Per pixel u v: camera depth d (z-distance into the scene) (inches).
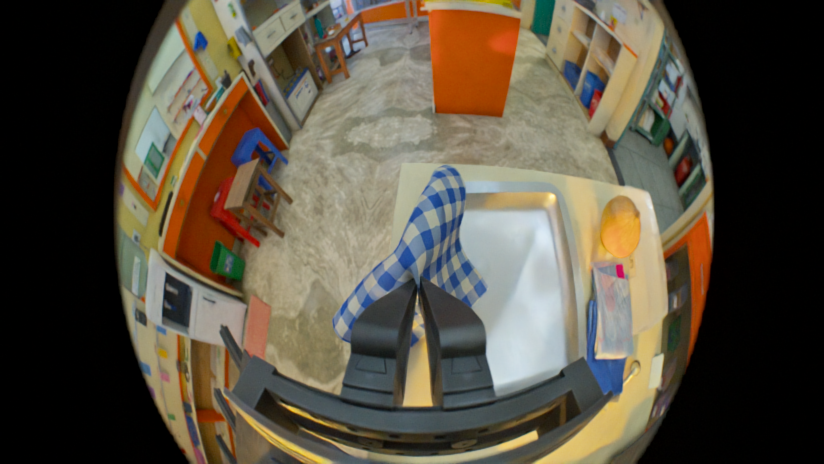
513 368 6.36
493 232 9.06
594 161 42.46
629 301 5.32
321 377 31.09
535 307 7.24
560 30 48.59
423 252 5.36
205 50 20.02
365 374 2.14
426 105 59.31
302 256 43.38
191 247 26.57
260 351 33.13
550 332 6.58
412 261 5.04
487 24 32.47
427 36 86.93
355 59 85.96
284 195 47.27
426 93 62.25
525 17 85.02
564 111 52.62
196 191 28.80
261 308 38.16
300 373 31.41
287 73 63.47
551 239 8.35
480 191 9.16
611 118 37.61
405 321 3.18
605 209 6.68
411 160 50.38
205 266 31.82
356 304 5.97
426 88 63.61
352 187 49.60
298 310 37.73
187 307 18.18
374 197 47.27
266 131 54.28
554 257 7.95
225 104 30.40
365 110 63.03
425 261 5.43
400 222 10.05
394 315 2.97
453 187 7.75
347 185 50.15
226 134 38.92
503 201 9.29
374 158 52.61
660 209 27.65
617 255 5.73
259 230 44.68
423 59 74.20
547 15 73.87
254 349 33.39
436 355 3.53
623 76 24.06
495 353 6.82
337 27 63.79
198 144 23.63
